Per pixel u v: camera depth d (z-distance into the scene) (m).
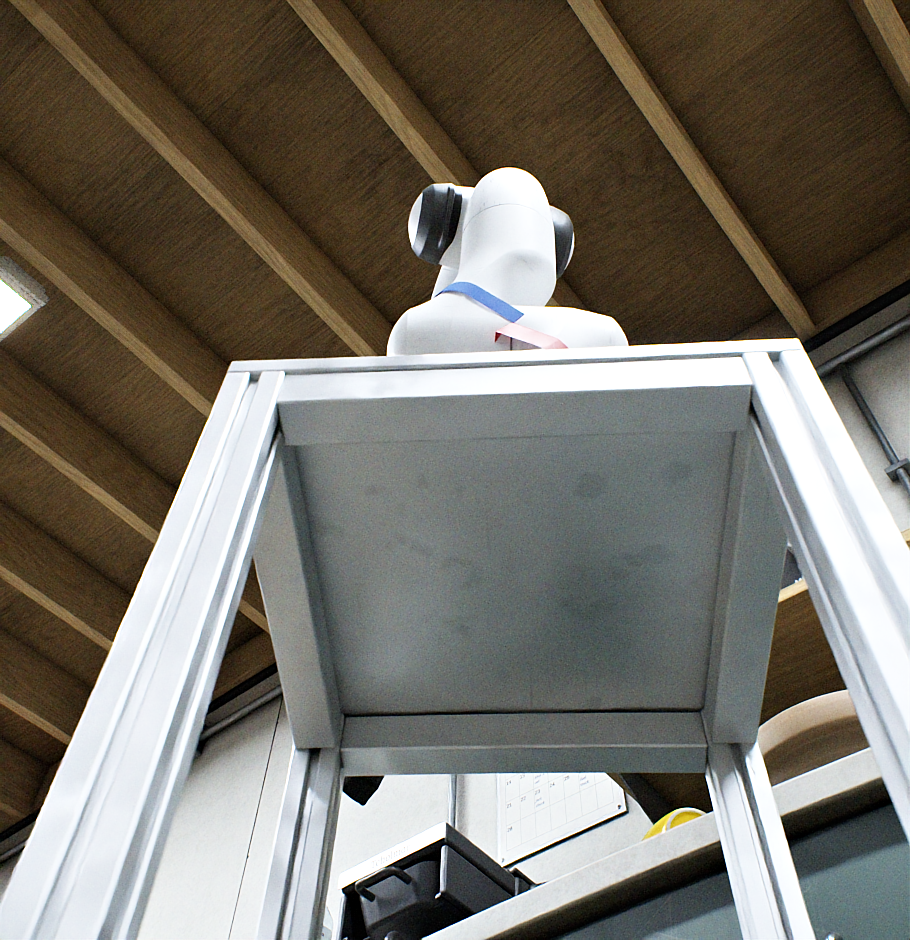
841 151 2.276
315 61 2.191
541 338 1.011
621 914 0.968
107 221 2.412
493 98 2.223
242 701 3.053
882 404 2.101
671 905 0.940
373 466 0.747
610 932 0.964
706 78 2.192
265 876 2.413
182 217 2.400
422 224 1.301
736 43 2.152
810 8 2.114
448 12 2.129
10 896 0.392
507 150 2.287
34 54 2.206
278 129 2.275
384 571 0.807
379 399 0.669
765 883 0.764
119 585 3.082
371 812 2.305
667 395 0.661
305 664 0.815
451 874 1.476
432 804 2.187
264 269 2.469
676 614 0.825
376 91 2.034
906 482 1.884
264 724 2.877
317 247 2.423
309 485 0.759
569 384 0.668
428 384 0.679
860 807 0.887
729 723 0.841
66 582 2.930
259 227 2.225
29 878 0.397
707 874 0.950
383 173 2.324
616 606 0.822
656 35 2.146
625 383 0.665
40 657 3.248
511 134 2.266
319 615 0.811
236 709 3.044
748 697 0.822
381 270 2.461
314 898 0.766
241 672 3.092
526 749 0.868
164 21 2.158
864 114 2.231
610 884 0.972
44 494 2.887
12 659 3.165
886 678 0.451
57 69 2.221
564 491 0.756
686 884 0.944
